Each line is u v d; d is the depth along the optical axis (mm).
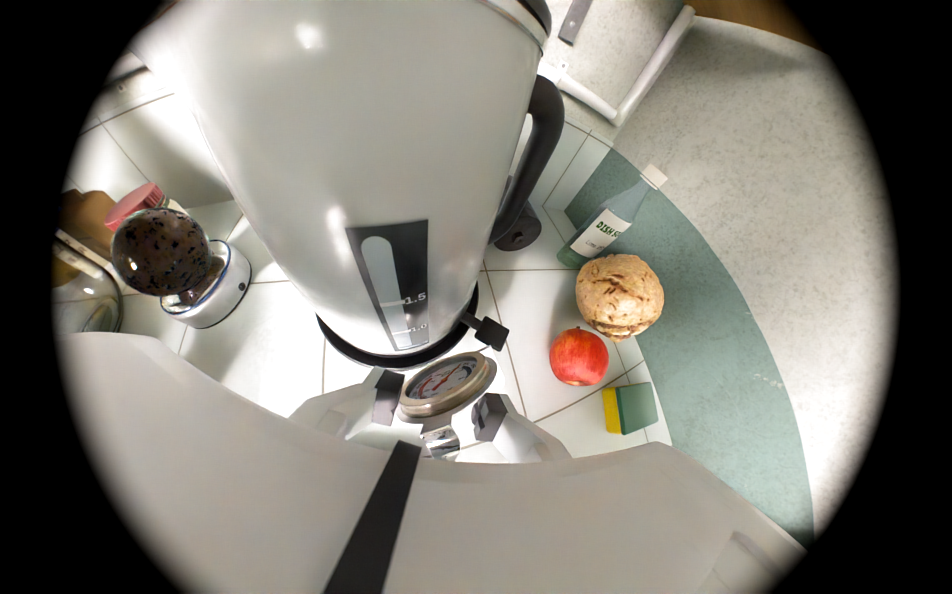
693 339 188
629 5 81
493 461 142
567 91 186
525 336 220
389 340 108
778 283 89
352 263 51
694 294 188
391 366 145
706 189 154
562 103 85
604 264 213
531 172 135
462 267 85
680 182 185
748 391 110
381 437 130
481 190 55
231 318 126
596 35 122
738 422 112
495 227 191
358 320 82
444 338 163
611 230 224
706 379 164
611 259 212
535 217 227
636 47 126
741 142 97
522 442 59
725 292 149
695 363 182
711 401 152
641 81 159
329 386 137
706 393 161
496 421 68
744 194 112
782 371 78
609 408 185
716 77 89
